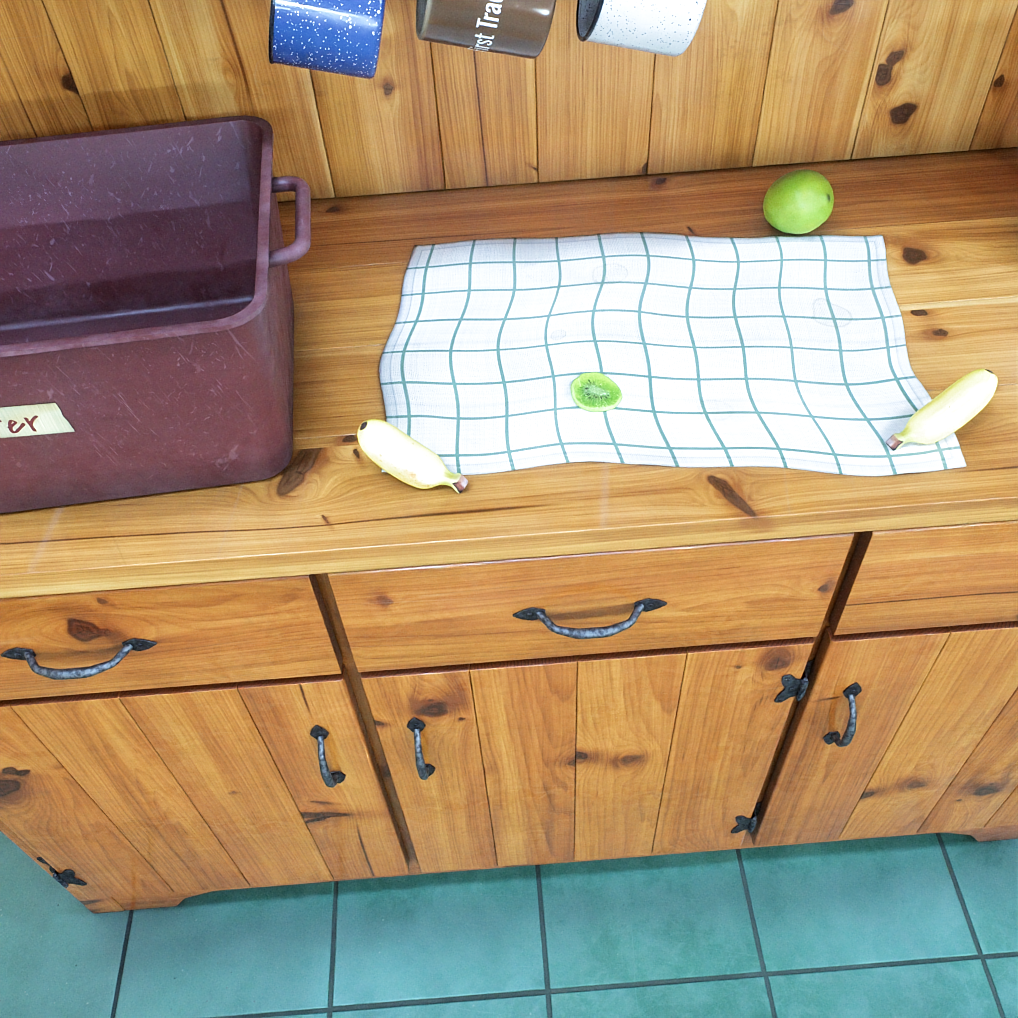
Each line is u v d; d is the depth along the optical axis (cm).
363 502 84.8
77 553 82.5
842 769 124.6
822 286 100.7
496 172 113.7
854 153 114.8
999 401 89.3
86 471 82.3
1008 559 91.5
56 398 75.2
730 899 149.7
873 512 82.4
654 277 102.8
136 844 128.3
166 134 89.8
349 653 100.3
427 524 82.9
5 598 86.5
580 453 87.1
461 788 121.7
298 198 82.6
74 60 100.9
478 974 144.4
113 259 97.8
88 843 127.1
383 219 111.8
